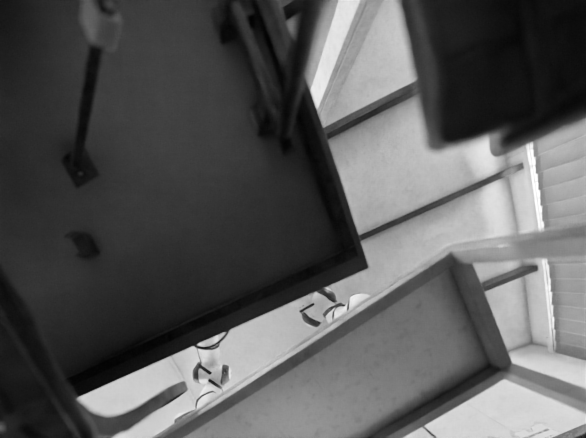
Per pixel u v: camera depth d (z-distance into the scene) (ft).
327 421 2.134
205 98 1.480
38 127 1.512
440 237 6.543
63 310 1.837
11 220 1.662
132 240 1.705
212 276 1.775
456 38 0.744
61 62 1.418
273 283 1.711
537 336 7.008
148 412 1.566
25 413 0.975
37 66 1.421
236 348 7.475
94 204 1.640
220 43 1.402
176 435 2.041
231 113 1.503
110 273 1.765
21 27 1.364
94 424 1.148
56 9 1.344
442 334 1.924
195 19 1.368
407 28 0.682
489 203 6.213
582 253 0.978
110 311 1.841
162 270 1.762
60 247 1.714
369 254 6.797
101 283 1.784
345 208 1.655
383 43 5.380
